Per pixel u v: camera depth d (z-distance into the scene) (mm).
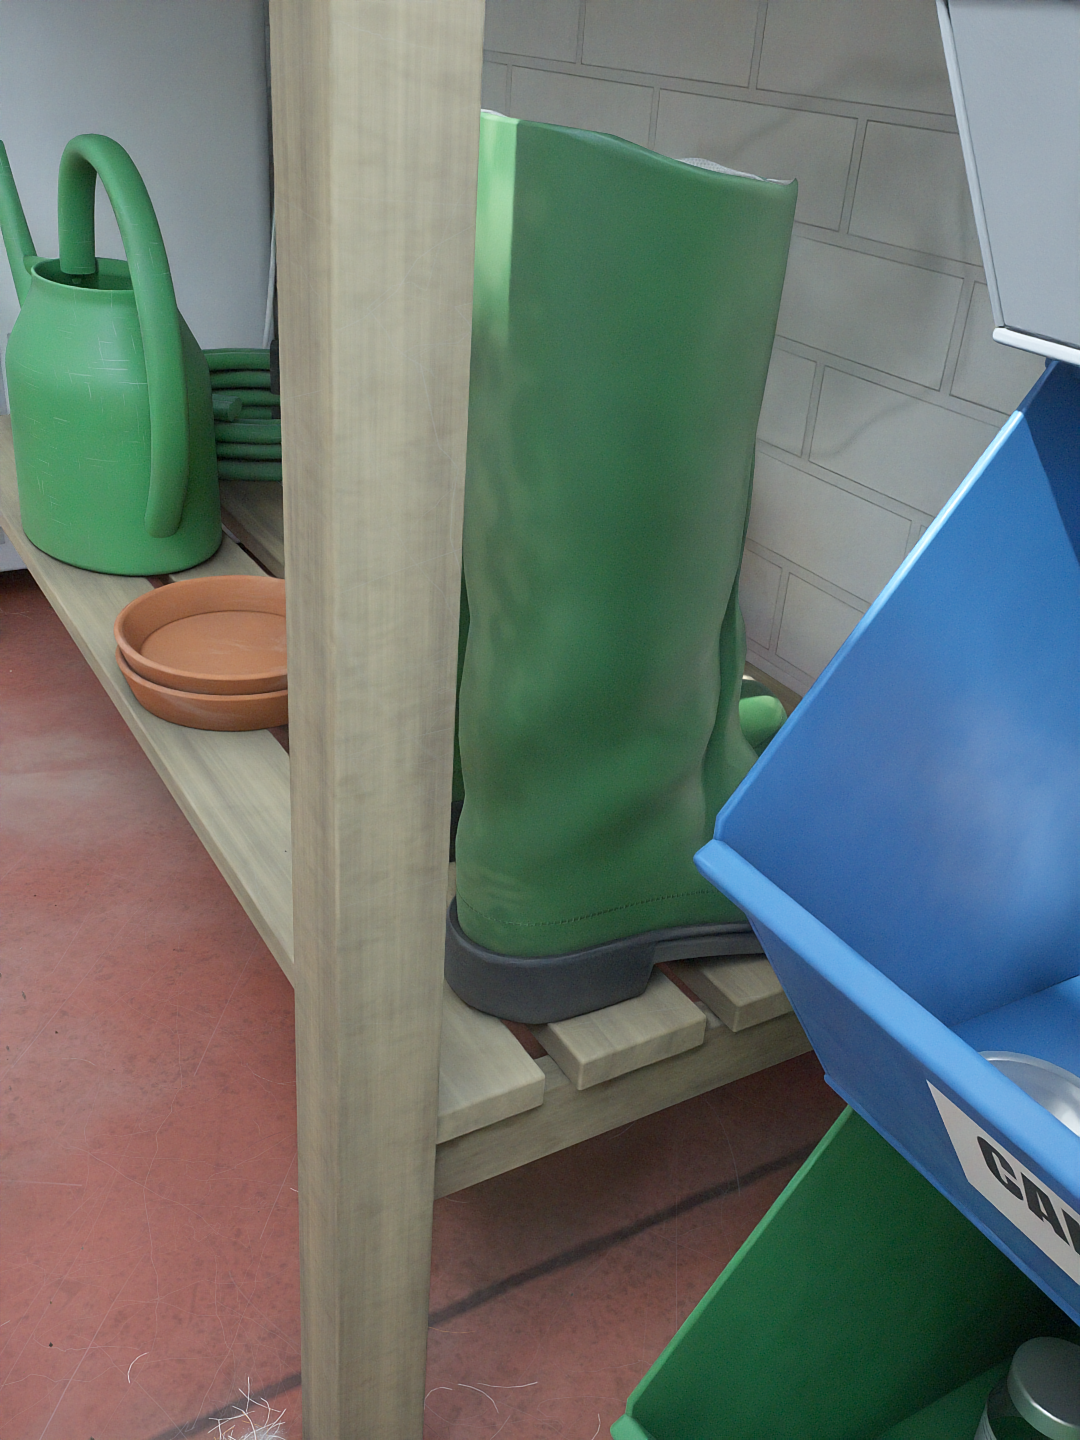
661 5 986
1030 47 313
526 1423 698
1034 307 368
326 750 449
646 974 625
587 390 468
